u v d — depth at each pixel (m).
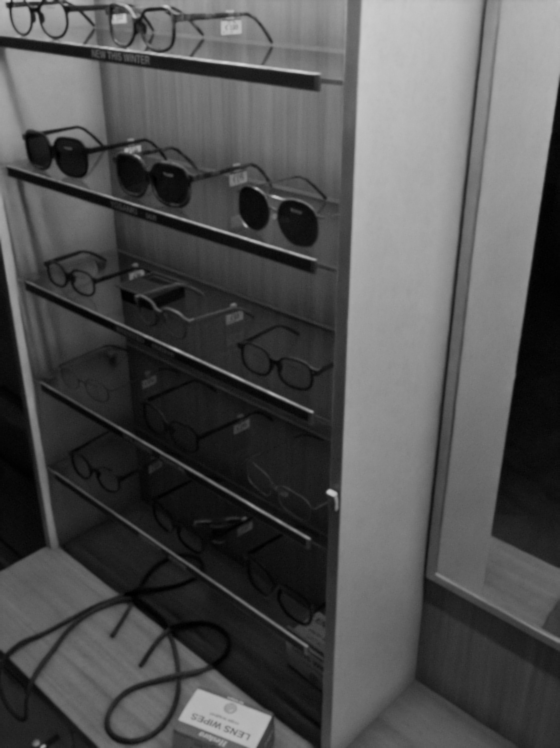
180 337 1.093
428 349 0.972
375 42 0.724
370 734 1.188
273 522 1.043
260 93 1.084
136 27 0.949
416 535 1.113
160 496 1.333
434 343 0.978
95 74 1.297
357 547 1.000
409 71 0.774
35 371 1.394
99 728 1.198
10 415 2.007
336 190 1.051
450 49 0.811
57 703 1.238
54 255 1.348
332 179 1.049
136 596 1.433
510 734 1.171
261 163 1.126
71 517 1.561
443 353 1.003
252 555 1.173
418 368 0.969
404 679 1.245
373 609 1.088
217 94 1.139
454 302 0.982
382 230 0.824
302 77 0.768
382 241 0.830
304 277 1.144
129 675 1.285
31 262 1.321
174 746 1.138
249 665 1.302
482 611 1.126
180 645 1.340
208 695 1.175
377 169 0.786
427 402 1.013
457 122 0.862
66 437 1.490
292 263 0.861
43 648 1.335
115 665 1.303
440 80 0.815
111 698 1.246
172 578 1.482
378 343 0.887
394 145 0.793
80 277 1.221
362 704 1.160
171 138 1.238
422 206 0.864
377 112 0.758
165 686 1.266
